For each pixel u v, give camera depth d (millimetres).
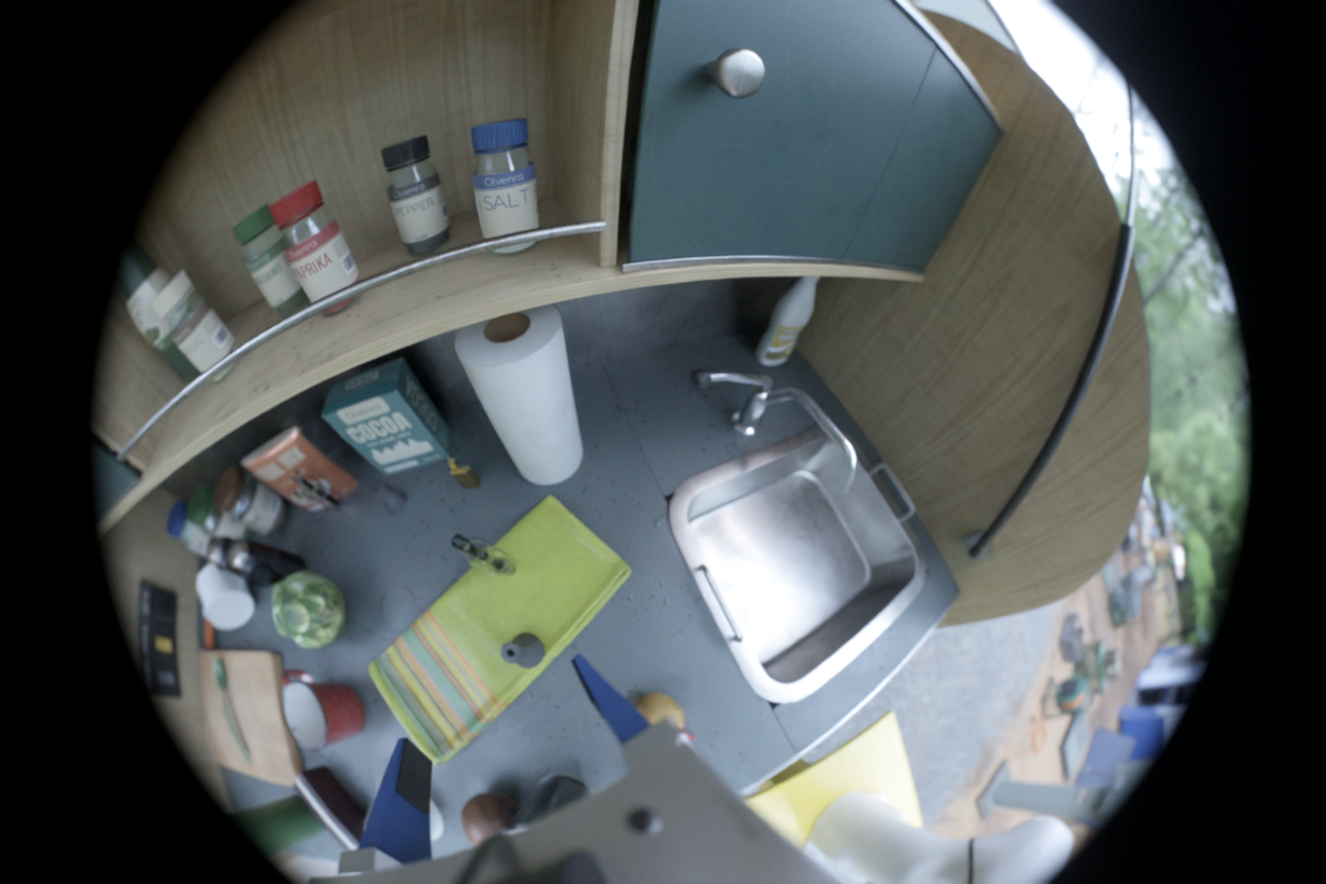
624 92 104
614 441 470
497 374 233
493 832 134
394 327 147
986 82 113
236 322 134
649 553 390
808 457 576
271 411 248
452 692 247
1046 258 177
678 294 491
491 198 154
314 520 309
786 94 117
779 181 175
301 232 148
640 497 429
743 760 260
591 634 327
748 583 489
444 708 233
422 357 361
